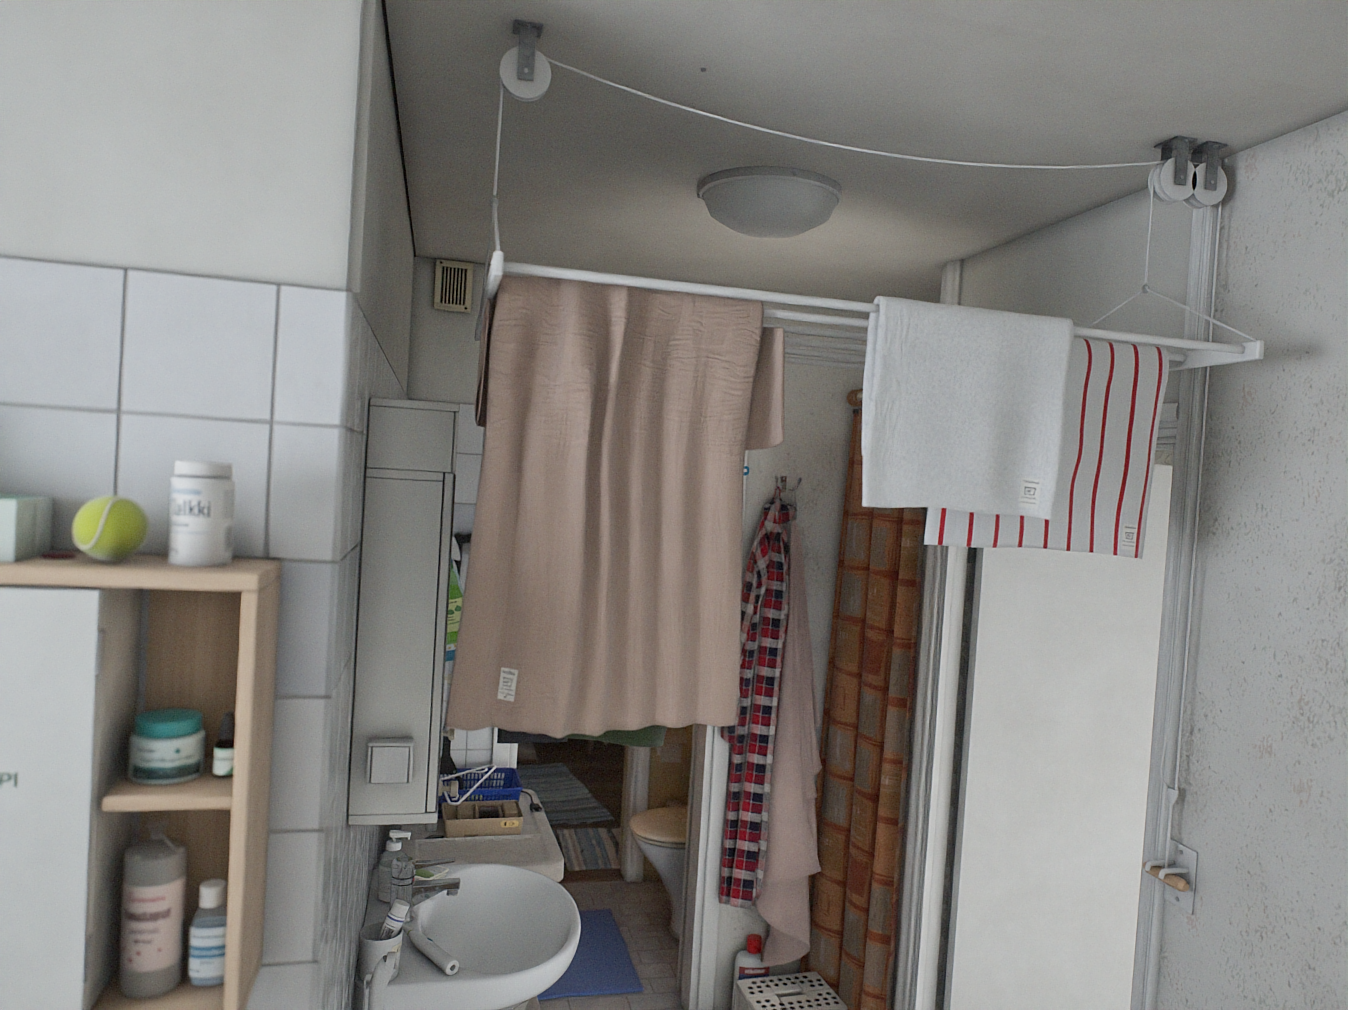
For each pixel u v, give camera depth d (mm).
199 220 1047
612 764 5998
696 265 2798
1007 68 1386
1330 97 1410
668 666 1324
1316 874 1433
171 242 1041
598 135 1768
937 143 1701
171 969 985
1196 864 1655
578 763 5975
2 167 1000
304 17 1064
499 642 1271
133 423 1035
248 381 1060
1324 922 1416
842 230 2318
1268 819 1521
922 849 2568
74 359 1018
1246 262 1623
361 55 1080
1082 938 2590
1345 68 1315
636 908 4021
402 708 1435
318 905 1101
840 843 3107
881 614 2909
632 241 2558
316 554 1085
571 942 2001
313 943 1102
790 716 3103
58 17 1006
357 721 1420
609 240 2562
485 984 1834
